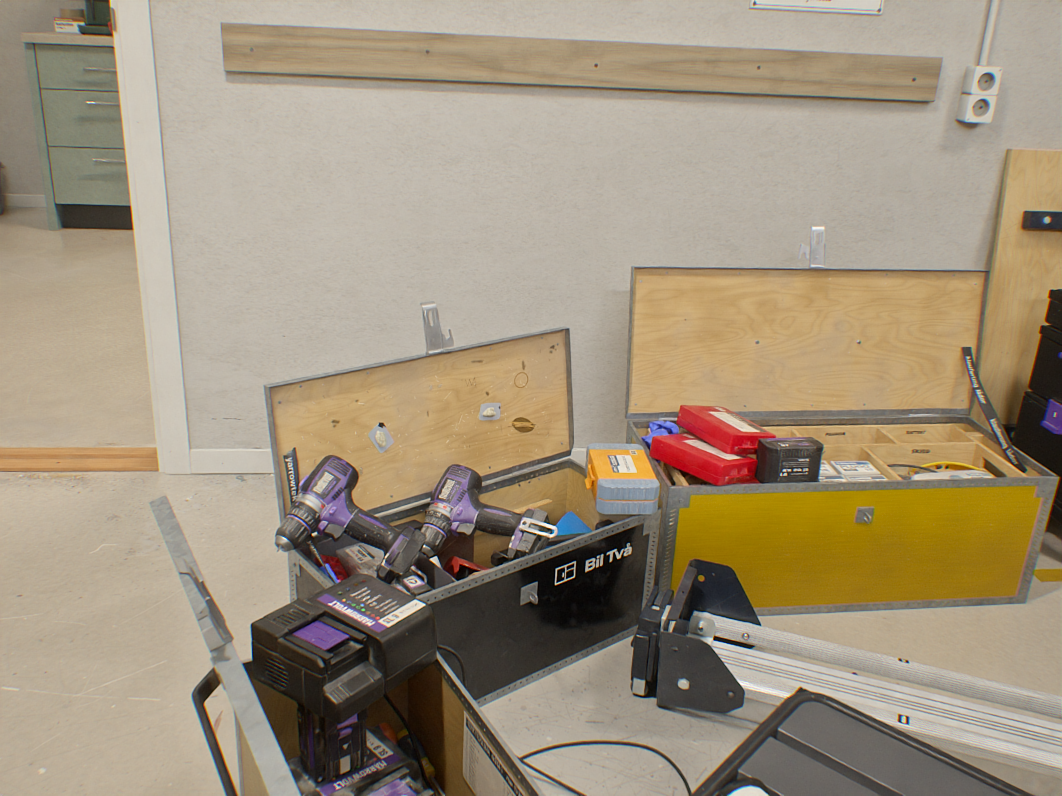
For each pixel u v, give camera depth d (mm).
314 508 1482
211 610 864
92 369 2950
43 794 1367
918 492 1819
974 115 2170
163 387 2235
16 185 5158
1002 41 2157
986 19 2136
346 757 1211
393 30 2004
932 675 1563
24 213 5031
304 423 1535
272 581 1903
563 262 2238
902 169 2242
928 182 2260
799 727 829
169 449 2293
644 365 2004
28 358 3014
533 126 2118
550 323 2290
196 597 953
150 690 1584
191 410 2275
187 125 2042
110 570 1913
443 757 1325
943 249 2326
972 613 1914
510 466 1817
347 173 2113
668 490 1736
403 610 1244
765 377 2051
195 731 1500
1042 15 2146
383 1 1994
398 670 1203
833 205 2256
